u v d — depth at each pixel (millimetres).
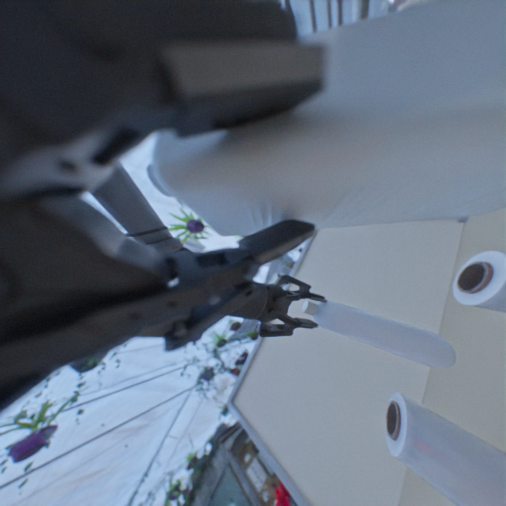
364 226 725
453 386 328
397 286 548
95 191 127
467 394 291
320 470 441
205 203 59
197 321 63
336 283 668
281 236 63
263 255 57
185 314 66
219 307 63
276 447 516
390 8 2132
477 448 175
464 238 497
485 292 161
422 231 587
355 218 80
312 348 599
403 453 188
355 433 438
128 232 157
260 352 705
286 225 72
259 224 83
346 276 660
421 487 312
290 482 457
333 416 478
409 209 71
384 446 401
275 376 623
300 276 783
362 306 576
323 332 605
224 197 55
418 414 207
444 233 547
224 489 3005
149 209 160
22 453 1053
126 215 147
